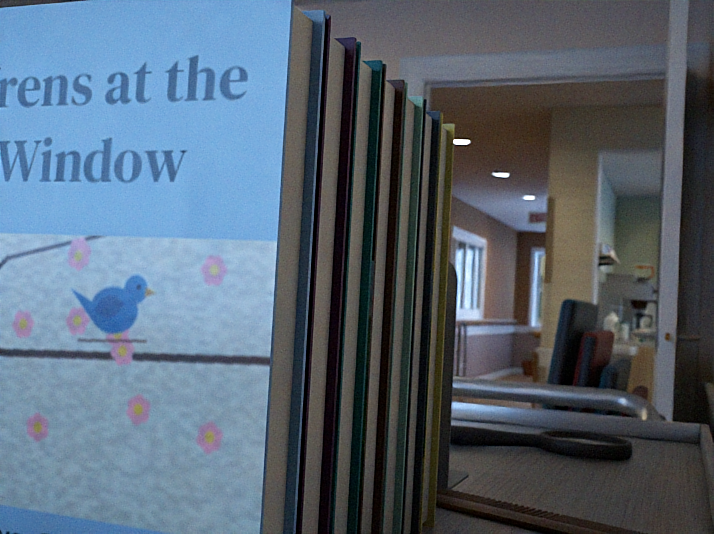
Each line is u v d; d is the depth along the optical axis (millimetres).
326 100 332
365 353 383
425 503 500
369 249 385
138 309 314
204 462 300
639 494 631
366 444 401
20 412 329
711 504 577
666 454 826
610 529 510
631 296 7568
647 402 989
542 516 533
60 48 333
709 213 3448
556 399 1033
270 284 296
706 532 528
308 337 326
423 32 3915
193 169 309
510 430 933
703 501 619
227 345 300
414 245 447
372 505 412
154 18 319
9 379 332
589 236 5764
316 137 324
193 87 311
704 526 543
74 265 325
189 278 307
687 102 3488
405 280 448
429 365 482
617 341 6988
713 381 3276
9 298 334
